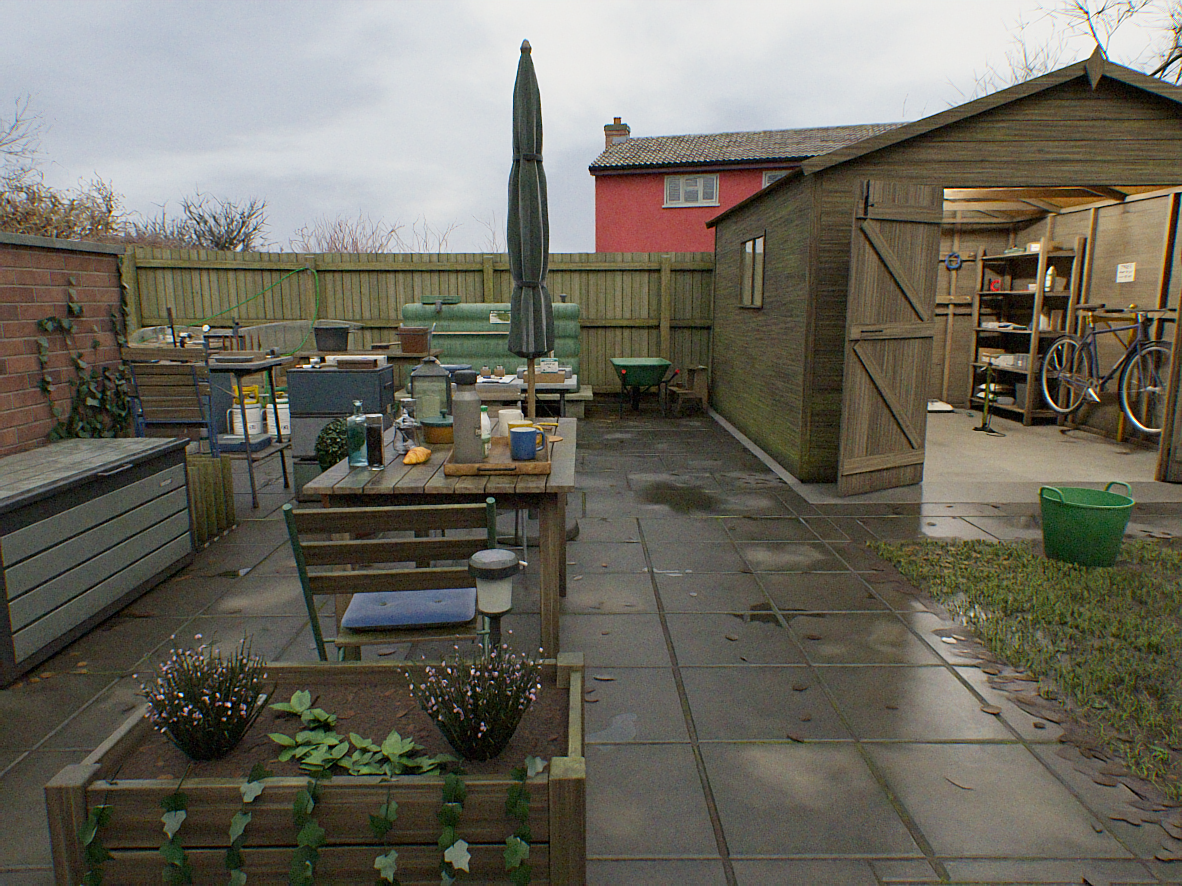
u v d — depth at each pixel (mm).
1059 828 1852
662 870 1711
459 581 1745
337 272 8938
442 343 8073
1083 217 7308
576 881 1084
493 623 1322
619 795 1966
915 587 3374
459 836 1078
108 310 4077
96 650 2800
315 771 1074
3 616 2492
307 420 4703
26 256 3487
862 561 3702
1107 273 6979
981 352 8465
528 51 3745
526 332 3872
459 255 8918
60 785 1053
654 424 7743
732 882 1683
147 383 4023
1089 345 6597
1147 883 1691
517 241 3851
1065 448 6436
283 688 1395
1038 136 4877
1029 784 2016
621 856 1757
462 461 2218
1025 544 3961
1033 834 1831
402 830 1075
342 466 2311
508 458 2383
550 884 1088
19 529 2560
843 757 2129
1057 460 5965
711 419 8029
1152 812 1914
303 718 1246
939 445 6579
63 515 2763
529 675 1205
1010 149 4888
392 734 1201
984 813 1903
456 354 8085
